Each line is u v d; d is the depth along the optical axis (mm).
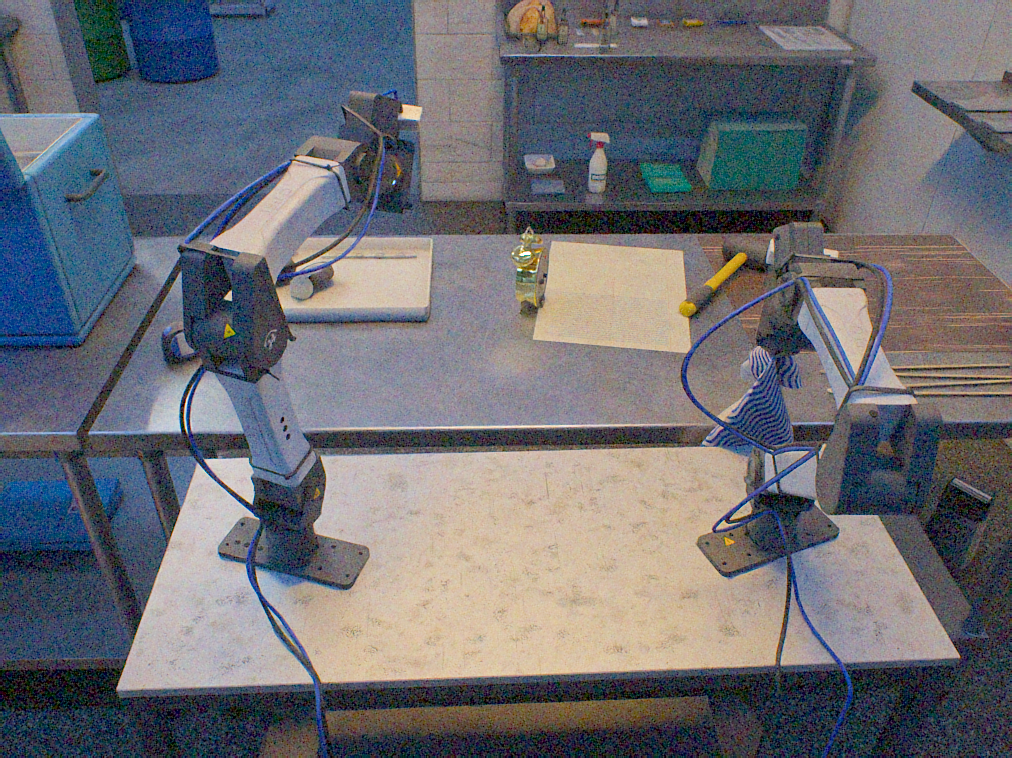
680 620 1052
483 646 1017
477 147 4111
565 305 1689
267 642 1018
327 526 1178
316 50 6617
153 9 5559
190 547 1142
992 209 2792
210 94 5665
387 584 1094
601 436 1384
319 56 6474
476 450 2678
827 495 851
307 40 6870
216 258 865
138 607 1689
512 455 1307
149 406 1402
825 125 4089
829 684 1993
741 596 1085
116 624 1809
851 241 1942
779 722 1910
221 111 5376
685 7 3726
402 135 5047
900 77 3374
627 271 1810
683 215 4157
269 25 7278
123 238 1733
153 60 5760
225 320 871
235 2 7590
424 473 1271
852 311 911
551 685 1002
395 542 1155
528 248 1590
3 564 1942
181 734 1869
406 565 1121
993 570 1719
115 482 2100
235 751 1838
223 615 1050
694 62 3284
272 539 1080
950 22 3019
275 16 7559
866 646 1023
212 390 1441
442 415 1392
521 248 1588
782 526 1077
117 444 1358
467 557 1134
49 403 1405
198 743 1852
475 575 1108
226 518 1188
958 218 2987
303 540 1089
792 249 1034
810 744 1867
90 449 2658
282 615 1051
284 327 904
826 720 1916
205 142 4914
